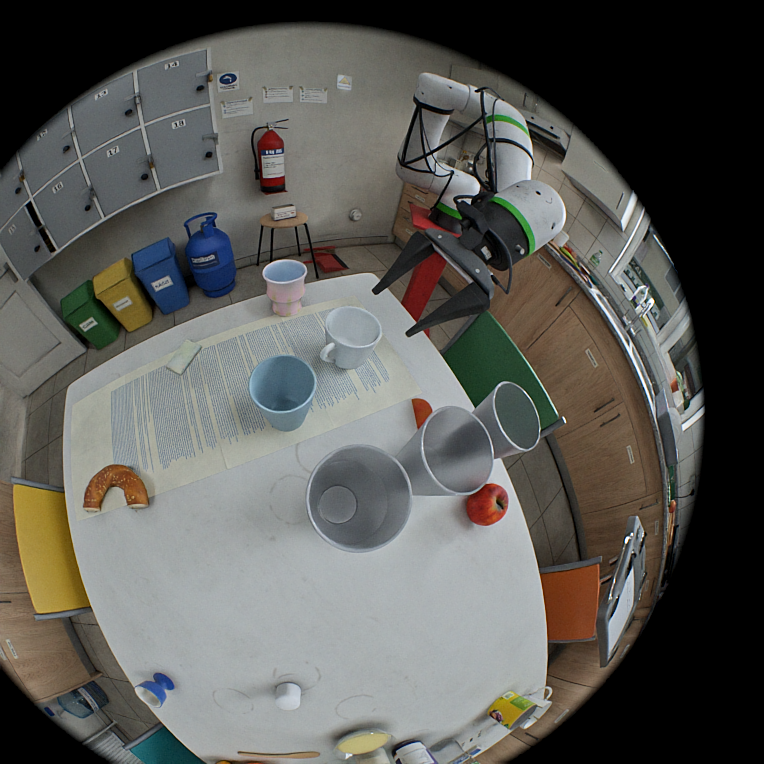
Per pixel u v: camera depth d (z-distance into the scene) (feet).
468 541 0.974
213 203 3.553
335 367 1.326
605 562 1.657
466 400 1.275
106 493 1.014
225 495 1.058
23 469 3.158
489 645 0.701
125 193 1.878
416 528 1.012
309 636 0.813
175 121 1.146
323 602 0.883
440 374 1.336
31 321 2.646
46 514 0.973
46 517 0.962
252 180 3.379
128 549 0.915
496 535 0.974
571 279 1.921
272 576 0.926
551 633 0.769
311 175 3.640
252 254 5.206
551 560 2.757
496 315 4.025
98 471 1.056
